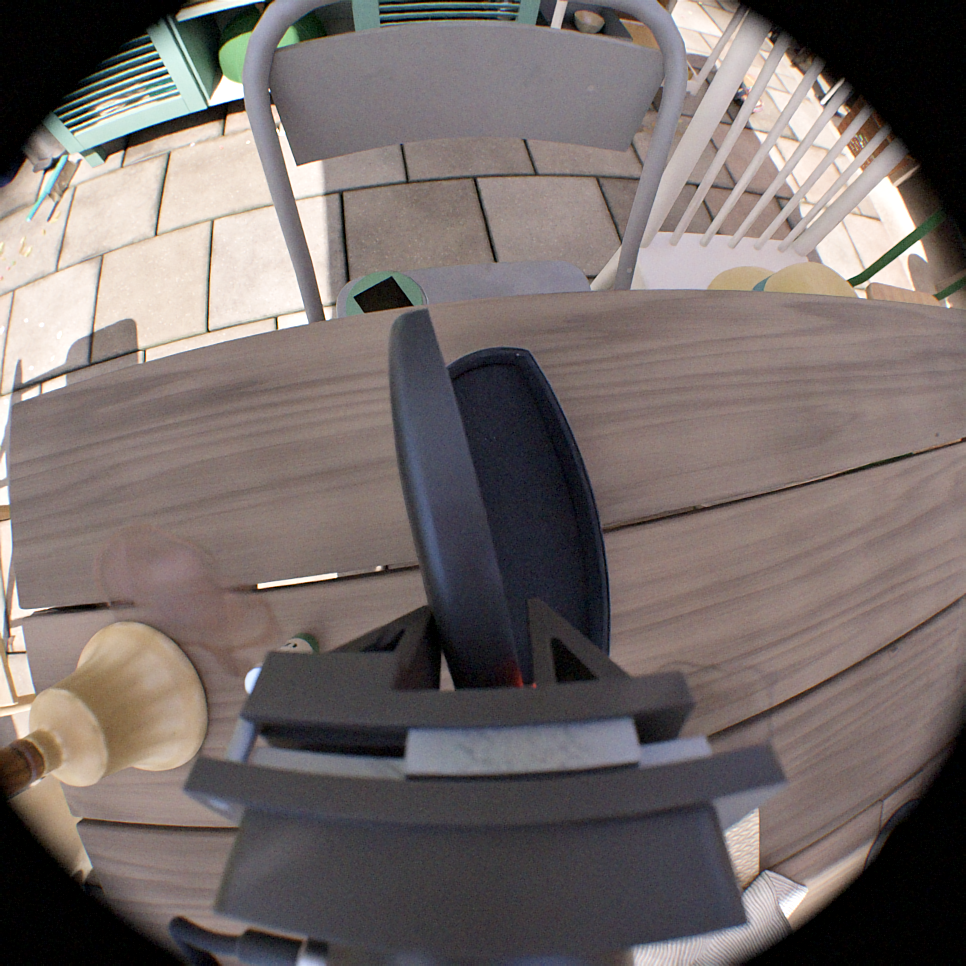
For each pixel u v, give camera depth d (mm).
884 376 219
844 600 197
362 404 187
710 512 196
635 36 1033
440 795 53
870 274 556
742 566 194
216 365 184
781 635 191
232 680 168
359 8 724
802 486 207
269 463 181
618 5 203
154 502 174
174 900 148
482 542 104
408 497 108
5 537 816
